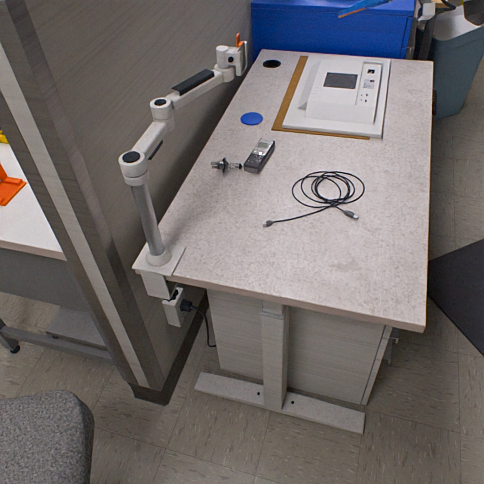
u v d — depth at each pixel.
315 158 1.311
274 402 1.490
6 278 1.424
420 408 1.546
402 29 1.651
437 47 2.364
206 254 1.079
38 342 1.640
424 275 0.999
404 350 1.697
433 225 2.129
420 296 0.962
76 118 0.846
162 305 1.412
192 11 1.252
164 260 1.051
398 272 1.009
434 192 2.285
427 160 1.275
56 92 0.779
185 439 1.519
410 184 1.209
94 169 0.931
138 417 1.580
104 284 1.132
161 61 1.129
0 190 1.250
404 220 1.119
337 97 1.442
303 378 1.526
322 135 1.387
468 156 2.468
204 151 1.365
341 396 1.538
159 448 1.504
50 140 0.818
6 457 0.963
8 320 1.894
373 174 1.247
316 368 1.453
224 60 1.016
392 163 1.275
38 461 0.954
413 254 1.042
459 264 1.946
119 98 0.975
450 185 2.315
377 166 1.269
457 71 2.505
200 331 1.805
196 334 1.790
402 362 1.665
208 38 1.396
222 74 1.025
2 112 0.803
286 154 1.332
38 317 1.896
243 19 1.692
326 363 1.414
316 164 1.291
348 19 1.680
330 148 1.340
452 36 2.353
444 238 2.069
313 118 1.423
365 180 1.231
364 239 1.083
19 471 0.942
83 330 1.626
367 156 1.303
